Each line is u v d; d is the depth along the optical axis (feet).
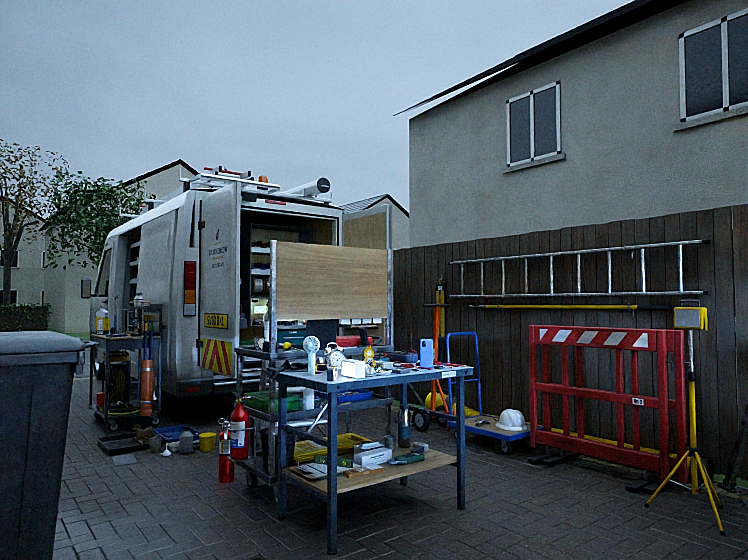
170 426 16.347
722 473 11.192
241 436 10.021
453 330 17.481
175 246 16.345
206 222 15.721
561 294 13.985
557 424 14.319
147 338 16.133
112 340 15.569
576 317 13.950
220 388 16.409
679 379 10.646
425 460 9.751
